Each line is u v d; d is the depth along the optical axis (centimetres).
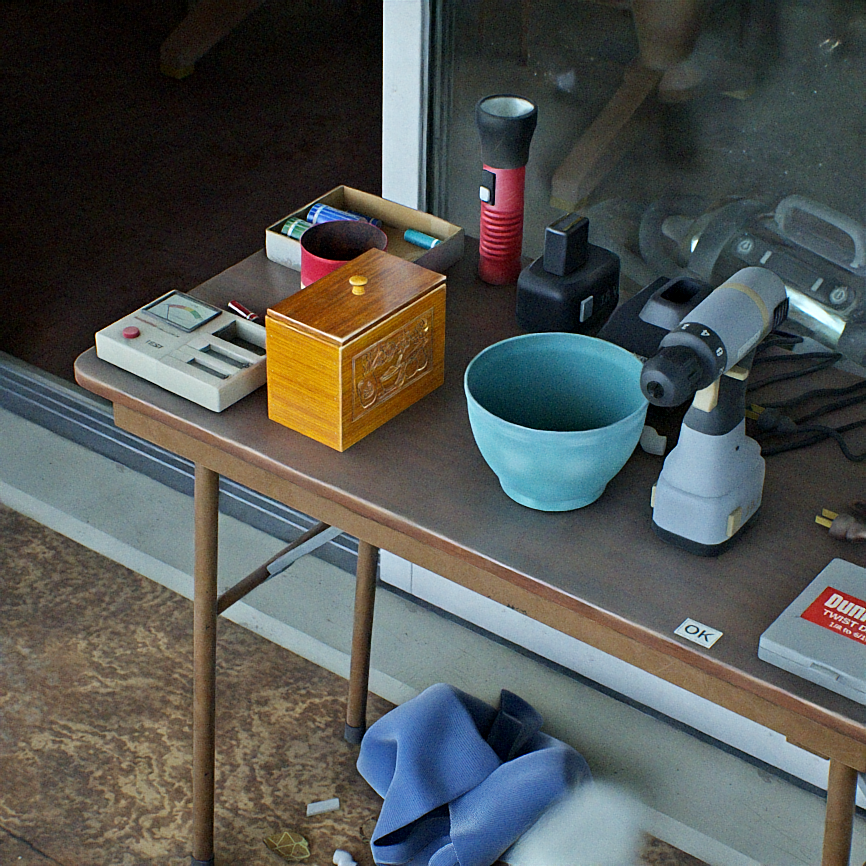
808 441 182.0
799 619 157.7
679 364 152.0
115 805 243.2
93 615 273.6
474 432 171.0
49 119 406.4
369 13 456.8
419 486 175.8
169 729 254.7
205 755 221.6
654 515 169.3
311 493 181.7
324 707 258.7
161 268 355.3
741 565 167.1
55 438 307.5
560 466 166.5
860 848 237.7
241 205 376.2
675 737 253.4
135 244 362.6
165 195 379.0
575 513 172.9
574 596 163.3
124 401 188.3
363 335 176.0
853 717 151.5
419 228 213.1
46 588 278.4
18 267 354.7
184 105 413.2
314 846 238.1
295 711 258.0
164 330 191.5
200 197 378.6
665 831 240.5
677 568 166.6
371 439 181.9
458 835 228.7
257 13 455.7
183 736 253.7
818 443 182.6
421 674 262.7
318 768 249.2
